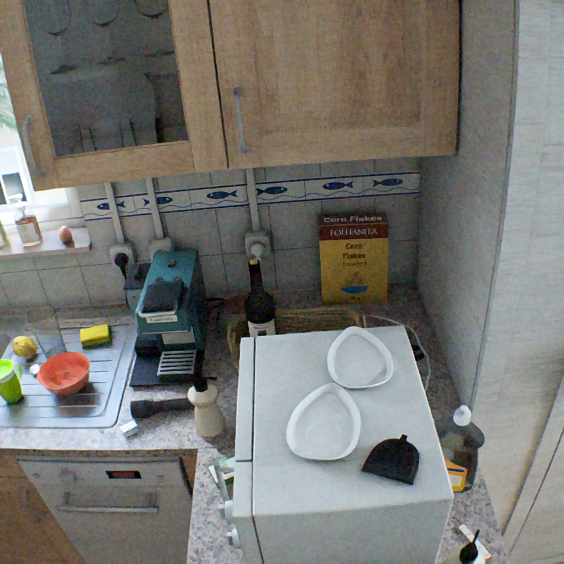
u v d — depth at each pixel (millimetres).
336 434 930
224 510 882
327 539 854
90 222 1616
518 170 896
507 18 795
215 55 1073
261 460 900
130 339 1610
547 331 1102
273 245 1673
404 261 1713
